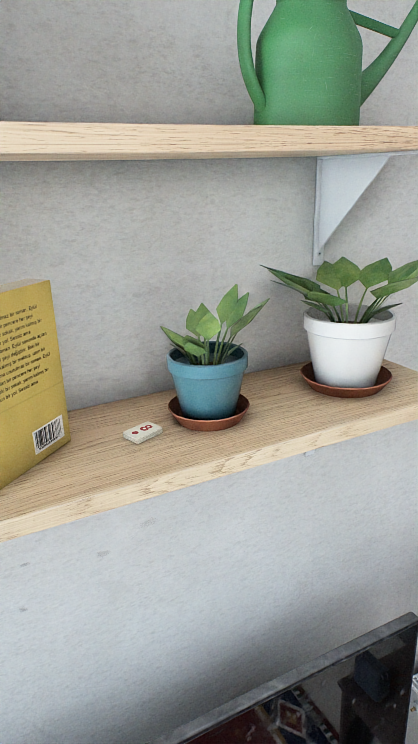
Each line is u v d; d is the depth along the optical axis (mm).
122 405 737
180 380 641
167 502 848
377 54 779
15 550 753
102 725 925
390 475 1078
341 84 577
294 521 992
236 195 744
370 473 1049
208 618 965
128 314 725
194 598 936
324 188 791
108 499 540
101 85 627
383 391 758
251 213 763
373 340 707
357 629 1183
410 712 1271
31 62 589
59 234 654
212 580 942
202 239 741
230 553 943
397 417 701
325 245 838
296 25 548
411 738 1286
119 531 823
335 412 697
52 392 602
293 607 1063
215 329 600
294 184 781
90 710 903
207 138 475
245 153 539
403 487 1109
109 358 731
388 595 1198
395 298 939
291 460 943
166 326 755
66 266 669
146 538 850
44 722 867
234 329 617
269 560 993
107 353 728
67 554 793
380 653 907
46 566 783
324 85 568
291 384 792
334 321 770
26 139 412
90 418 700
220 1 659
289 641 1089
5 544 744
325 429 652
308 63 557
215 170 720
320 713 879
